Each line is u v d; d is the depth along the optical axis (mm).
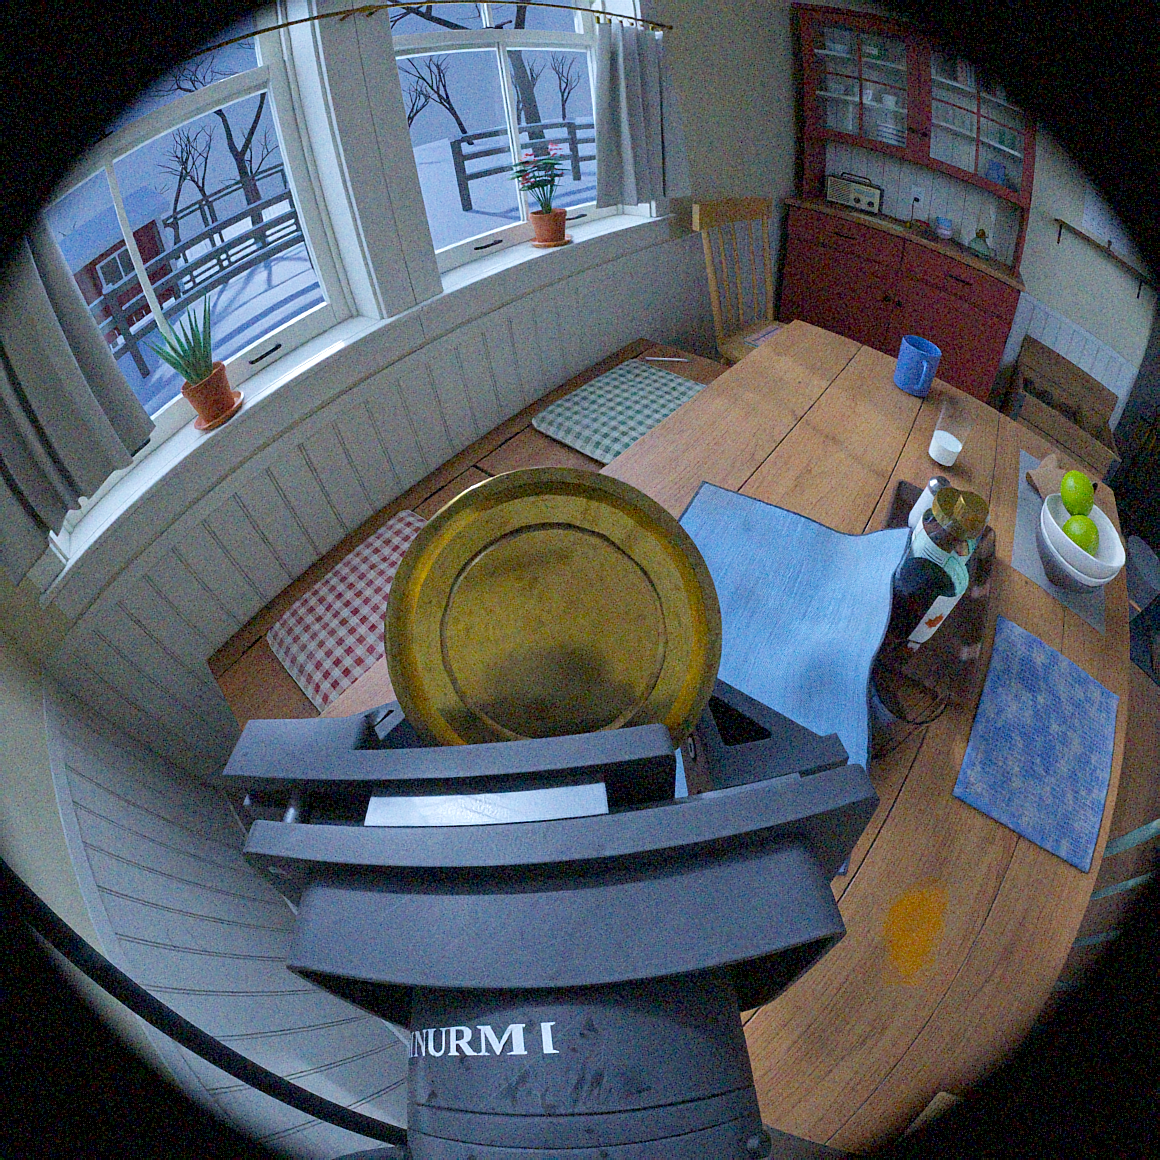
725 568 558
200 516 755
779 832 64
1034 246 1163
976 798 348
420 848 65
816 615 500
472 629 102
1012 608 475
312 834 67
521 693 102
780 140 1476
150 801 670
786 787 67
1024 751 362
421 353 977
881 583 456
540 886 62
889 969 273
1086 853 261
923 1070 187
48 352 337
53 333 326
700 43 883
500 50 693
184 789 853
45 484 441
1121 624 418
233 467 777
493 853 64
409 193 723
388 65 494
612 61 738
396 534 1001
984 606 454
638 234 1242
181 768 915
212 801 952
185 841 689
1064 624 445
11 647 451
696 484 649
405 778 77
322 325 873
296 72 442
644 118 906
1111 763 310
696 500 628
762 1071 237
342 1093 382
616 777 79
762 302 2091
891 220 1540
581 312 1281
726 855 63
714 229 1498
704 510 616
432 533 95
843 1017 255
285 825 68
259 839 65
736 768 100
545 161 890
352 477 1014
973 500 330
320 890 61
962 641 454
